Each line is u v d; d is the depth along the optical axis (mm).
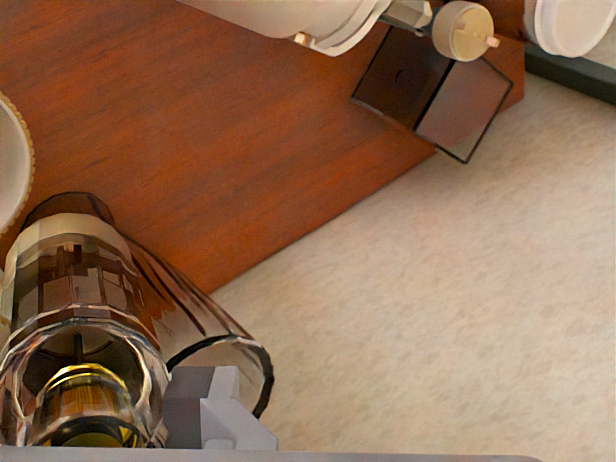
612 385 525
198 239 630
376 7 492
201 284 651
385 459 135
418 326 597
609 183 678
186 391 173
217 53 568
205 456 135
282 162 646
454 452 510
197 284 649
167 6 531
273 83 608
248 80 593
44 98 509
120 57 527
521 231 654
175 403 171
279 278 667
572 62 785
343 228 700
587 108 767
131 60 532
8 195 414
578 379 534
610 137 726
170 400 170
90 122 534
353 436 534
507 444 507
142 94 548
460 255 646
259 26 448
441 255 651
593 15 593
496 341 572
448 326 591
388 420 538
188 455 135
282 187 657
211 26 556
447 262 643
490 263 633
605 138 726
